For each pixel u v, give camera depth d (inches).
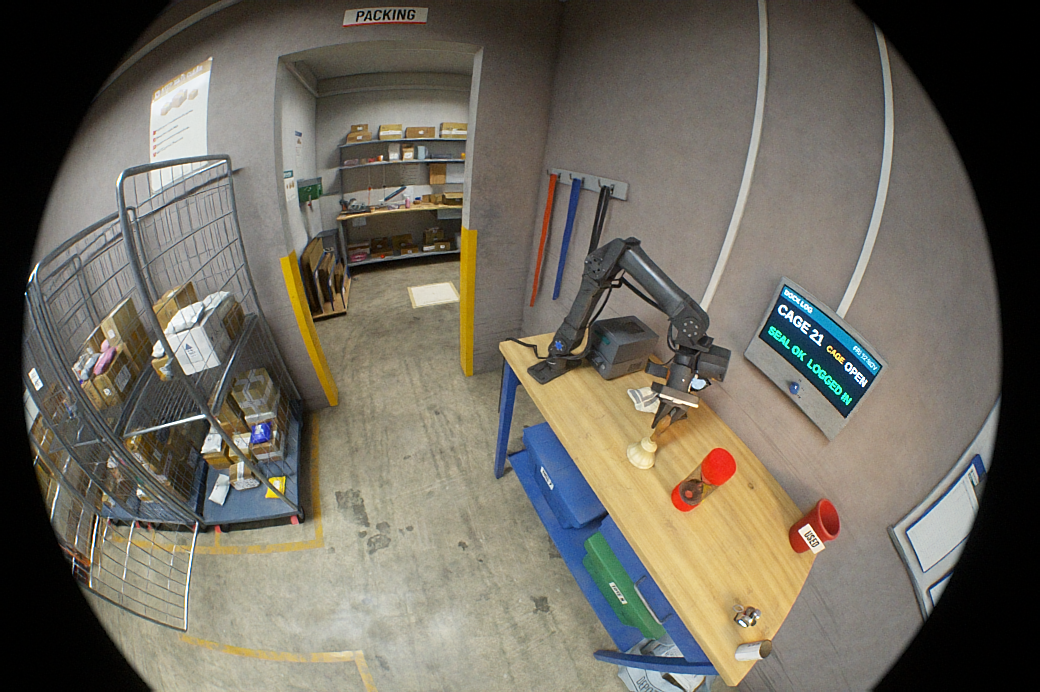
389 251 140.35
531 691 24.40
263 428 42.75
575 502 38.72
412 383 80.06
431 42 29.42
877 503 8.50
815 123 9.55
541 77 40.54
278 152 31.64
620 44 24.92
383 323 102.74
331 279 105.93
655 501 21.70
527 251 67.53
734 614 11.83
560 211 53.71
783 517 18.32
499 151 49.25
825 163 10.91
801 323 18.06
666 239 33.59
